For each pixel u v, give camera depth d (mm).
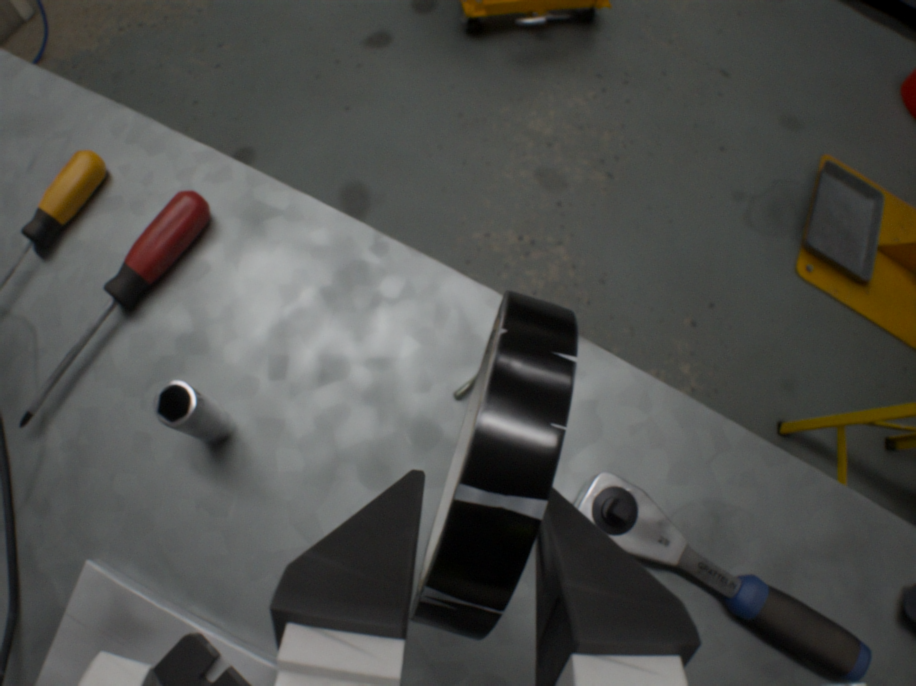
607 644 93
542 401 131
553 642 108
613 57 1581
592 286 1326
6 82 408
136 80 1558
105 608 264
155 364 324
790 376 1252
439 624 144
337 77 1542
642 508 282
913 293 1325
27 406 314
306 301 338
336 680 90
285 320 334
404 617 96
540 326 147
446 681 268
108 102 395
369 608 97
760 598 261
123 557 286
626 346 1277
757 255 1360
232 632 275
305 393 319
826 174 1444
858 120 1537
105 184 368
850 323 1299
